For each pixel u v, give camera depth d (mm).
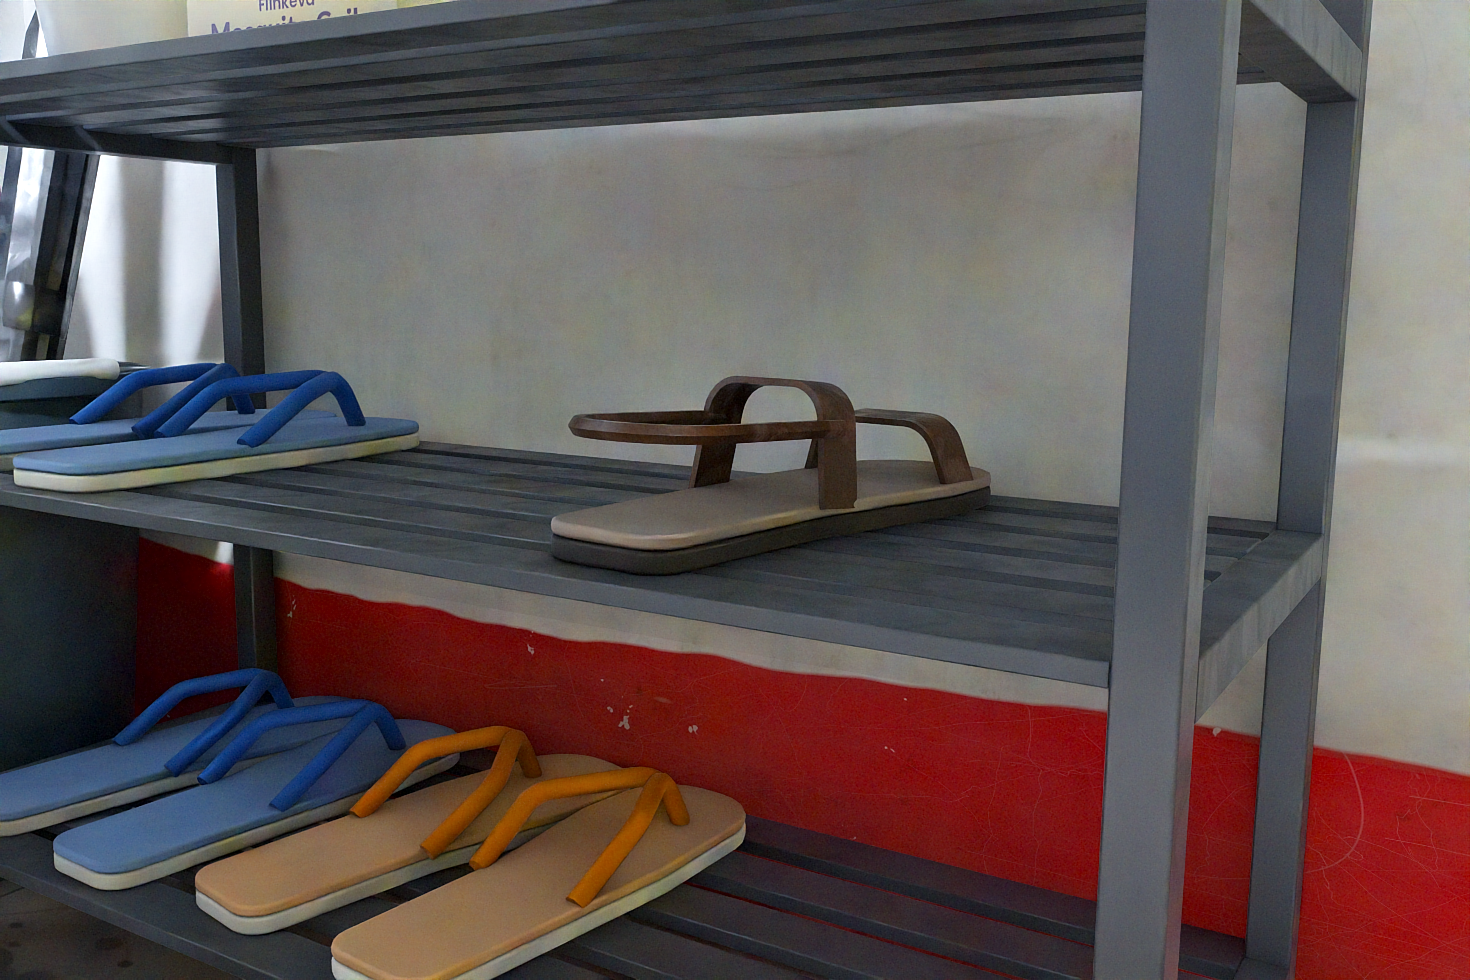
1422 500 585
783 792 780
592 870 635
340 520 599
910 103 658
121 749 826
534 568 486
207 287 993
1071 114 644
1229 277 615
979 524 592
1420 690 595
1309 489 576
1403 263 577
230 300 929
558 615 853
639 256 786
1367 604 602
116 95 660
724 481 599
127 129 811
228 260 925
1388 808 608
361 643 953
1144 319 354
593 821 723
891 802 743
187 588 1051
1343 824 619
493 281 847
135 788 780
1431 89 564
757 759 786
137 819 719
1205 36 337
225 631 1032
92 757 811
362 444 786
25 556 847
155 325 1031
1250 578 485
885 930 643
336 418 860
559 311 823
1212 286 349
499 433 860
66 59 585
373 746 836
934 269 691
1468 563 578
